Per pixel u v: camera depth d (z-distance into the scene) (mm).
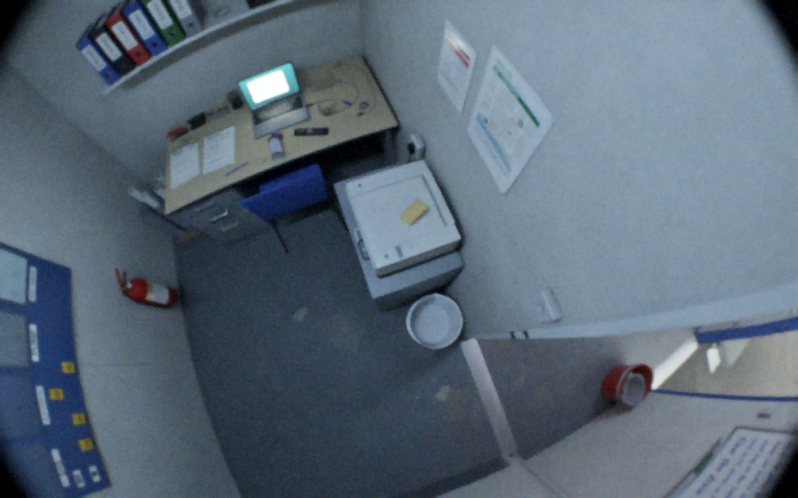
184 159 1467
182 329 1852
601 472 1093
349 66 1645
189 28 879
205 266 2032
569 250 573
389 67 1308
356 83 1596
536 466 1493
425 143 1261
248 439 1678
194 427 1504
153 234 1826
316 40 1474
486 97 652
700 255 264
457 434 1711
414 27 849
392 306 1854
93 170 1236
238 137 1496
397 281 1296
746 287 195
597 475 1088
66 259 934
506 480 1307
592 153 416
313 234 2100
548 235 635
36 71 595
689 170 249
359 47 1635
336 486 1599
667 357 1792
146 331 1450
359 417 1748
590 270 521
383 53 1302
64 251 928
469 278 1344
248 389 1784
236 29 1184
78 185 1091
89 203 1178
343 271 2024
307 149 1458
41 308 694
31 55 502
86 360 894
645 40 226
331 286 1994
